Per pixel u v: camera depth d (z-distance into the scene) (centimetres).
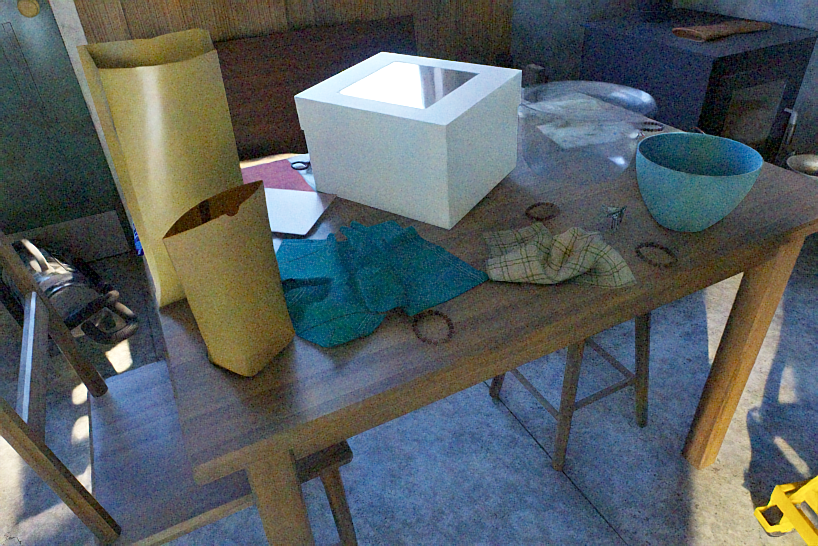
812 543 113.6
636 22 223.3
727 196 84.7
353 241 91.9
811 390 162.7
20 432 68.3
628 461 145.5
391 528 132.9
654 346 180.3
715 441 136.9
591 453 147.9
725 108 192.0
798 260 216.4
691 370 171.1
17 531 136.0
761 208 99.0
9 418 66.7
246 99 218.6
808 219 95.3
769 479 139.6
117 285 220.5
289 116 227.6
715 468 142.8
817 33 197.5
